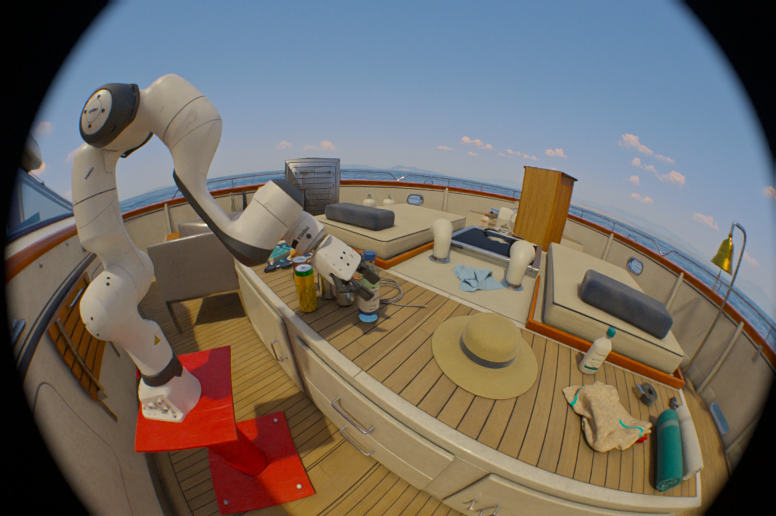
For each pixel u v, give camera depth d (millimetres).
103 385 246
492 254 1248
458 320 729
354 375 511
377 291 660
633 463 171
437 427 392
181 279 1018
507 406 427
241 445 476
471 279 1013
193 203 254
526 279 1094
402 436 458
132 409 385
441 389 482
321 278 748
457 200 3954
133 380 528
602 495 149
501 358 502
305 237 448
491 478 314
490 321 581
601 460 227
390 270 1074
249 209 333
